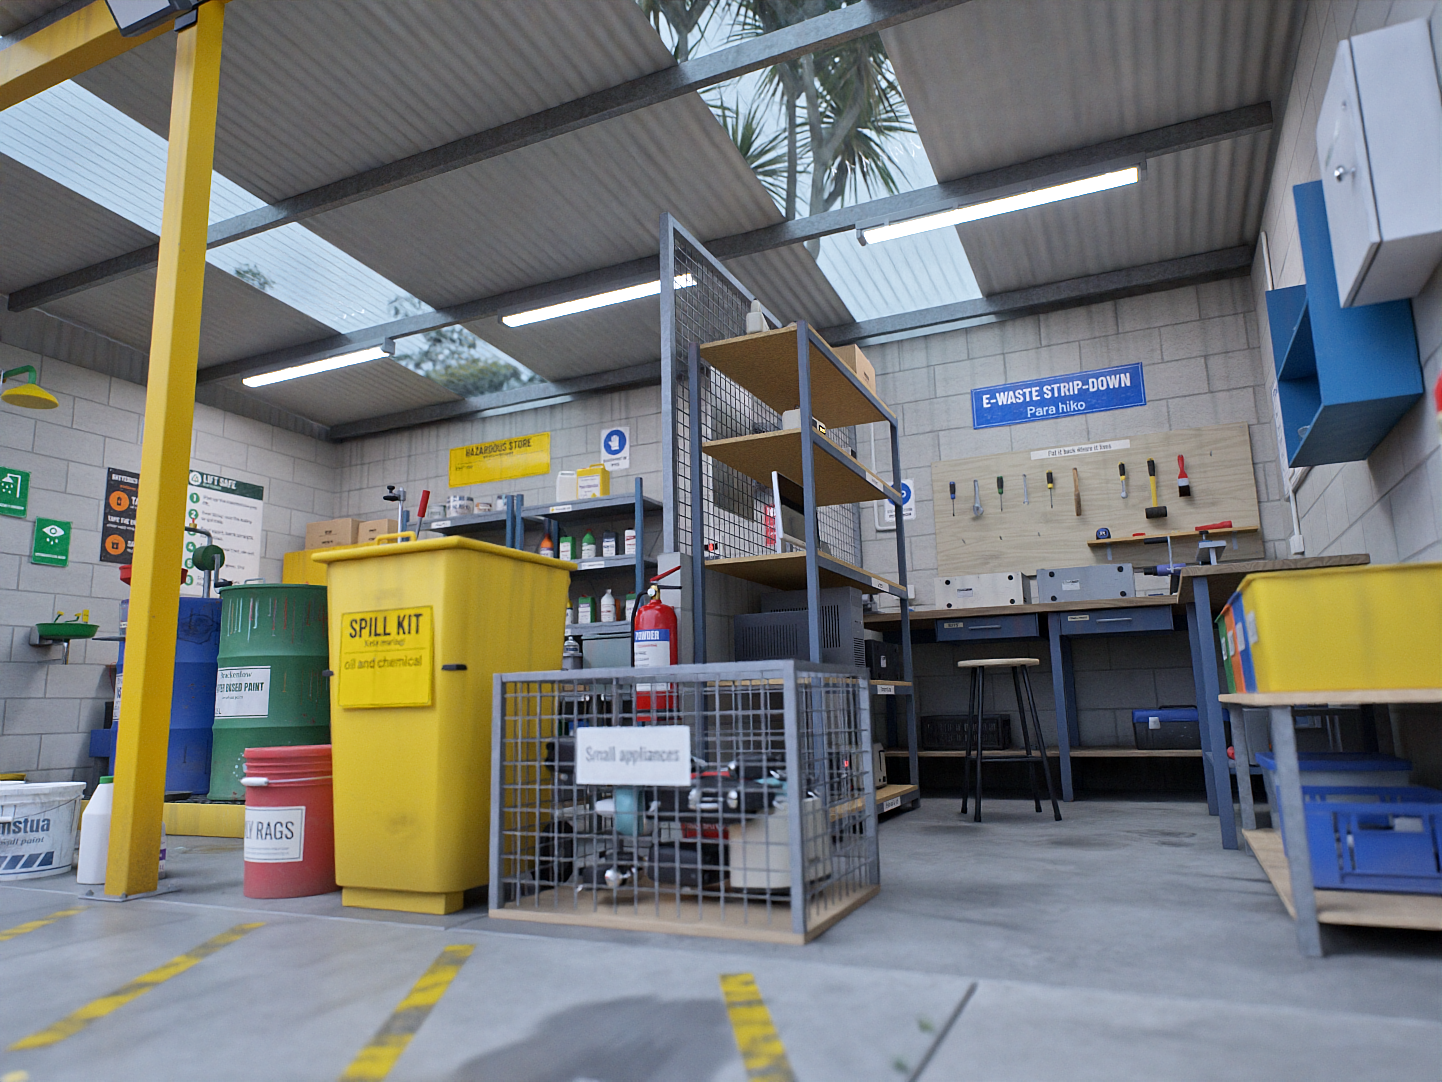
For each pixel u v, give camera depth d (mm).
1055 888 2304
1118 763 4768
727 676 2551
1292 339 2596
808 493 3202
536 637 2494
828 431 5709
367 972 1701
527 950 1830
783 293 5333
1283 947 1718
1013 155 4150
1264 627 1751
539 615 2510
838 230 4525
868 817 2332
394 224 4704
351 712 2324
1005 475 5197
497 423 6813
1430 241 1891
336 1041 1343
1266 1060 1190
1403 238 1875
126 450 5912
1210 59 3577
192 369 2795
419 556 2281
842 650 3601
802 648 3286
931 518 5361
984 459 5259
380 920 2130
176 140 2875
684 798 2054
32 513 5376
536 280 5206
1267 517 4650
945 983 1549
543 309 5171
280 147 4114
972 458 5289
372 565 2343
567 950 1822
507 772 2358
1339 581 1705
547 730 2519
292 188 4416
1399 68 1917
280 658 3915
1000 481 5153
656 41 3511
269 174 4311
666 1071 1202
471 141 4000
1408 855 1791
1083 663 4907
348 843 2286
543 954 1797
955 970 1623
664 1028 1364
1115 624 4255
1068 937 1828
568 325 5733
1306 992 1457
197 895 2488
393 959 1787
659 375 6201
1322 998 1426
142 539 2659
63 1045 1355
